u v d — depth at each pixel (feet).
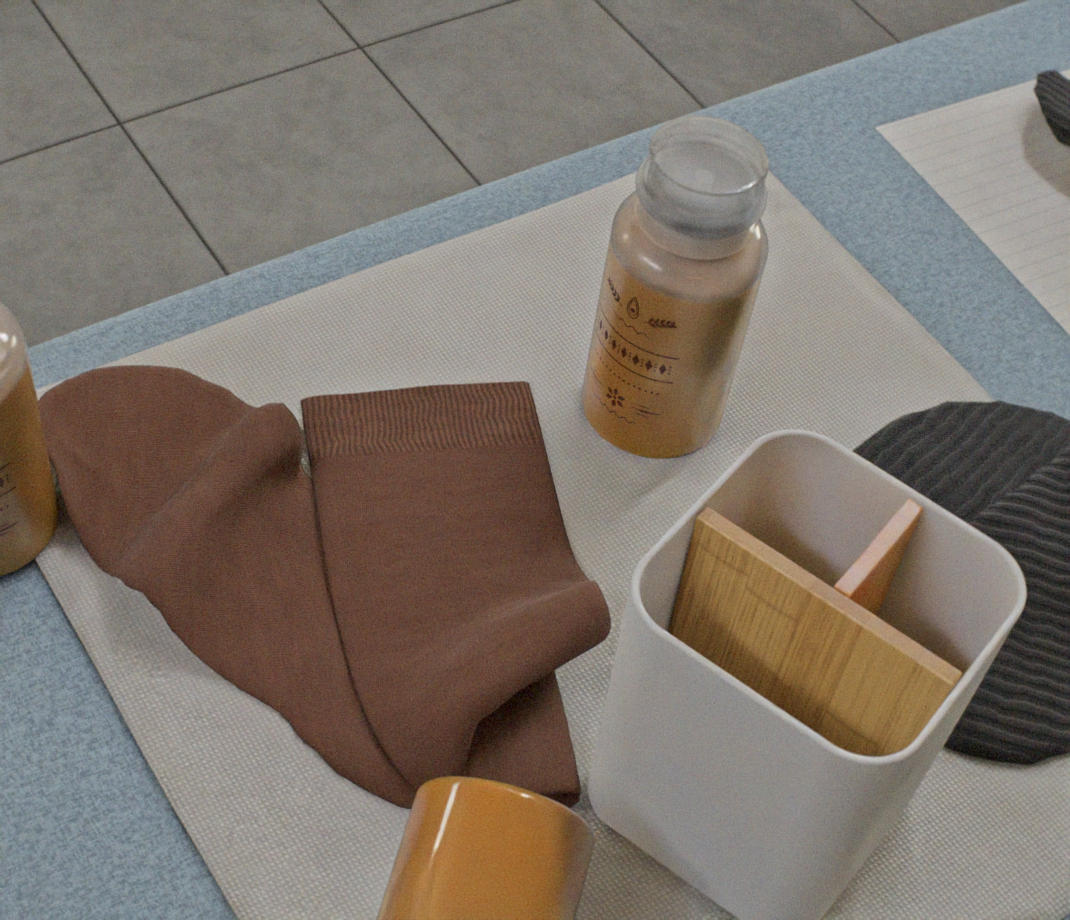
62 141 6.631
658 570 1.624
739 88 7.126
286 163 6.641
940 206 2.435
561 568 1.973
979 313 2.314
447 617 1.927
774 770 1.551
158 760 1.815
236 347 2.162
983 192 2.460
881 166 2.475
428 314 2.220
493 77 7.038
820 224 2.380
